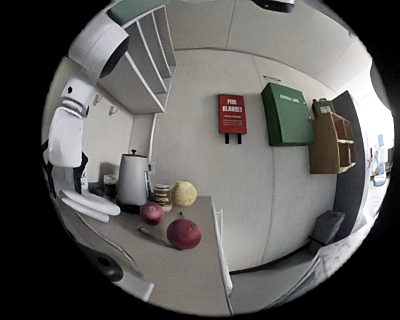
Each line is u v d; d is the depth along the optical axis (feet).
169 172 2.025
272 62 3.101
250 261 1.615
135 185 0.969
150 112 2.179
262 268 1.489
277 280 0.742
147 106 1.908
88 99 0.322
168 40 1.665
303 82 3.092
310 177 2.262
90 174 0.836
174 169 2.049
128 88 1.254
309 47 1.939
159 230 0.669
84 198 0.252
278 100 2.056
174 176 2.018
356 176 1.350
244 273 1.427
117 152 1.618
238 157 2.214
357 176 1.300
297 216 1.994
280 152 2.325
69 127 0.193
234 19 1.742
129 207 0.835
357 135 1.473
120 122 1.686
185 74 2.574
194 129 2.260
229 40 2.595
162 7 0.696
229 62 2.823
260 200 2.051
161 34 1.434
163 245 0.479
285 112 2.005
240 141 2.212
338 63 1.719
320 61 2.289
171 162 2.072
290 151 2.357
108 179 0.979
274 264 1.511
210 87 2.528
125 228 0.506
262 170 2.198
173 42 2.500
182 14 1.458
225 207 1.969
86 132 0.802
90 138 0.898
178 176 2.027
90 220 0.287
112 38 0.165
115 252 0.184
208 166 2.124
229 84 2.601
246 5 1.153
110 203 0.600
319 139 2.015
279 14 1.159
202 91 2.482
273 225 1.921
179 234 0.472
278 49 2.612
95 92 0.849
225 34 2.353
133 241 0.396
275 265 1.447
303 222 1.950
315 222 1.945
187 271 0.274
